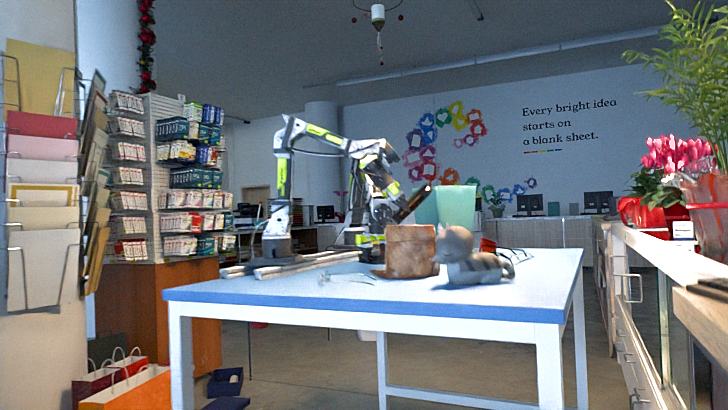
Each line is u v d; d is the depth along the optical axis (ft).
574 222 25.635
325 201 41.704
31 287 6.751
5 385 6.623
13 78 6.623
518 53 29.739
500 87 38.331
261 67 31.896
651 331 7.388
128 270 9.604
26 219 6.608
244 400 8.989
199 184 9.689
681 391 4.834
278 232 4.948
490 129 38.662
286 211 4.962
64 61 7.057
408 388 7.600
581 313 6.454
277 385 10.020
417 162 41.197
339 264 5.639
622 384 9.329
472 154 39.261
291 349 12.735
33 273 6.737
